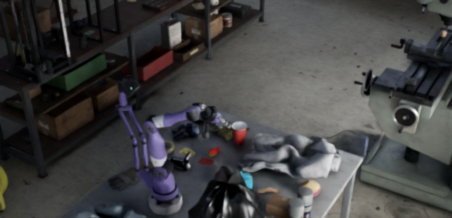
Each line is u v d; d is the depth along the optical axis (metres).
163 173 2.450
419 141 3.712
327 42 5.836
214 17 5.583
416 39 5.903
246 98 4.883
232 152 2.944
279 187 2.707
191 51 5.216
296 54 5.601
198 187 2.706
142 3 4.667
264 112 4.693
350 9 6.593
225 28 5.799
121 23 4.399
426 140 3.681
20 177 3.966
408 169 3.891
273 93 4.956
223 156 2.915
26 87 3.581
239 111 4.706
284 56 5.564
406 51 3.619
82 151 4.227
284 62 5.455
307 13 6.488
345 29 6.113
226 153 2.937
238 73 5.265
